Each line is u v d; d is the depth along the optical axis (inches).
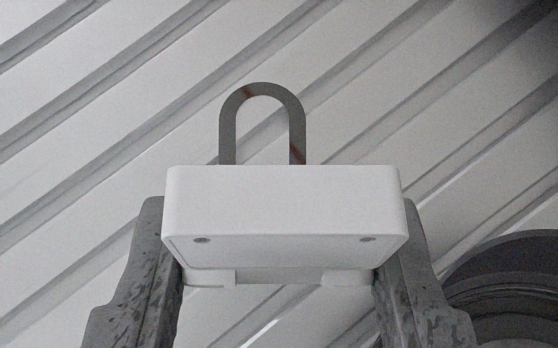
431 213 9.79
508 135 10.02
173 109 10.11
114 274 9.55
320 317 9.56
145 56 10.42
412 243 4.83
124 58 10.12
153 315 4.27
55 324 9.45
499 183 9.87
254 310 9.59
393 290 4.44
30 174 9.68
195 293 9.55
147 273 4.57
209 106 9.88
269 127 10.35
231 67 10.30
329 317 9.57
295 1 10.11
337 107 9.94
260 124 9.90
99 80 10.23
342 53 10.04
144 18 10.00
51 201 10.11
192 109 10.34
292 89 9.95
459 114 9.98
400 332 4.14
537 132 9.98
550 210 9.85
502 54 10.10
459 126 9.96
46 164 9.70
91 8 10.48
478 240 10.24
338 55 10.03
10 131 9.78
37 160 9.71
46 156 9.72
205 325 9.50
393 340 4.23
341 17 10.10
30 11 9.96
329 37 10.06
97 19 9.98
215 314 9.52
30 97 9.81
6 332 9.88
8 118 9.77
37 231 9.59
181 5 10.05
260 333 9.53
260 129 10.20
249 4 10.08
